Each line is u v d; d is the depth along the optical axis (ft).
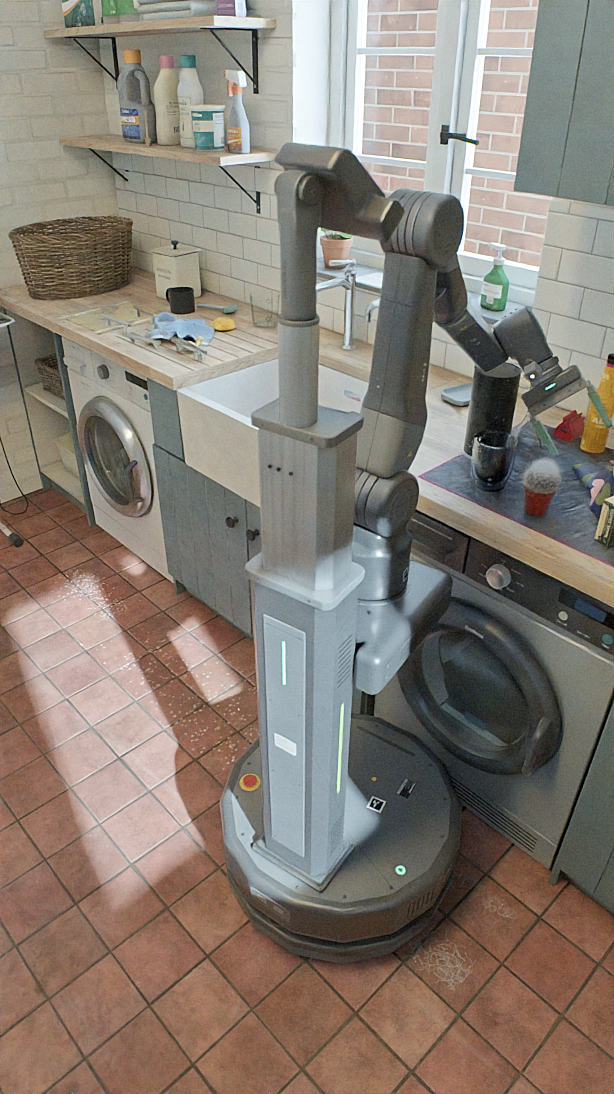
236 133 6.984
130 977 5.093
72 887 5.654
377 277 7.271
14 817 6.182
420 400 3.836
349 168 2.554
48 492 10.806
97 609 8.539
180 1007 4.924
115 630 8.231
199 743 6.888
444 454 5.378
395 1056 4.684
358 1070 4.609
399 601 4.256
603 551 4.333
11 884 5.661
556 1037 4.767
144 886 5.674
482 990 5.033
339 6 6.673
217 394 7.076
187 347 7.020
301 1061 4.651
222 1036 4.779
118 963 5.174
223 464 6.642
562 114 4.176
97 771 6.606
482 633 5.044
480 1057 4.670
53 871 5.771
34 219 9.154
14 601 8.645
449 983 5.072
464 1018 4.879
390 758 5.733
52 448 10.649
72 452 10.042
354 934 4.821
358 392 7.042
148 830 6.097
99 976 5.089
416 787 5.504
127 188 9.492
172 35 7.776
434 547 5.183
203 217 8.581
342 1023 4.854
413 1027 4.829
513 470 5.174
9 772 6.572
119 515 9.269
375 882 4.856
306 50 6.774
